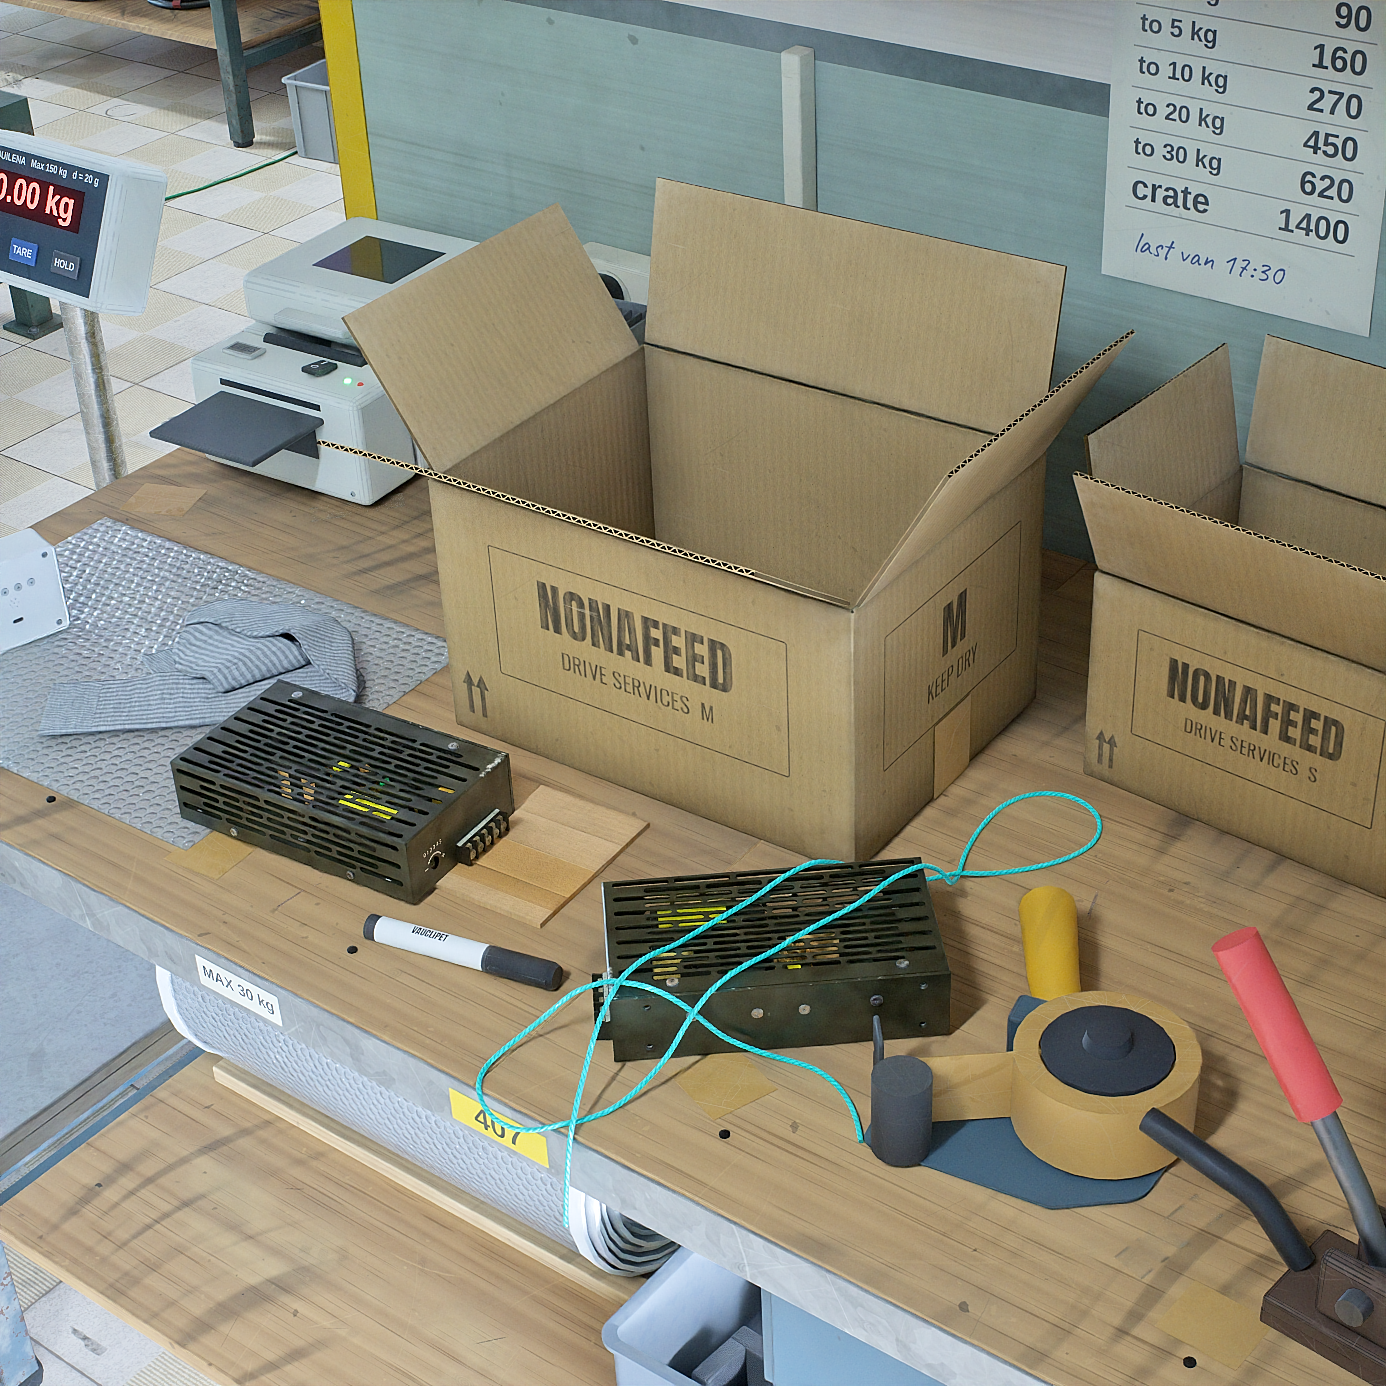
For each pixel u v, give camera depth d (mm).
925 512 1380
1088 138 1708
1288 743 1501
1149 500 1444
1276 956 1464
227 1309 2029
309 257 2071
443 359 1642
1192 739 1554
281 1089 2234
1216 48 1611
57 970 2636
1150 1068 1301
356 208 2221
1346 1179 1167
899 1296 1246
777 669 1501
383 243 2090
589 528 1542
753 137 1896
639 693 1587
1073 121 1709
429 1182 2123
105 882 1579
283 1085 2239
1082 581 1852
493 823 1587
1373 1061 1380
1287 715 1492
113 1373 2254
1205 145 1651
